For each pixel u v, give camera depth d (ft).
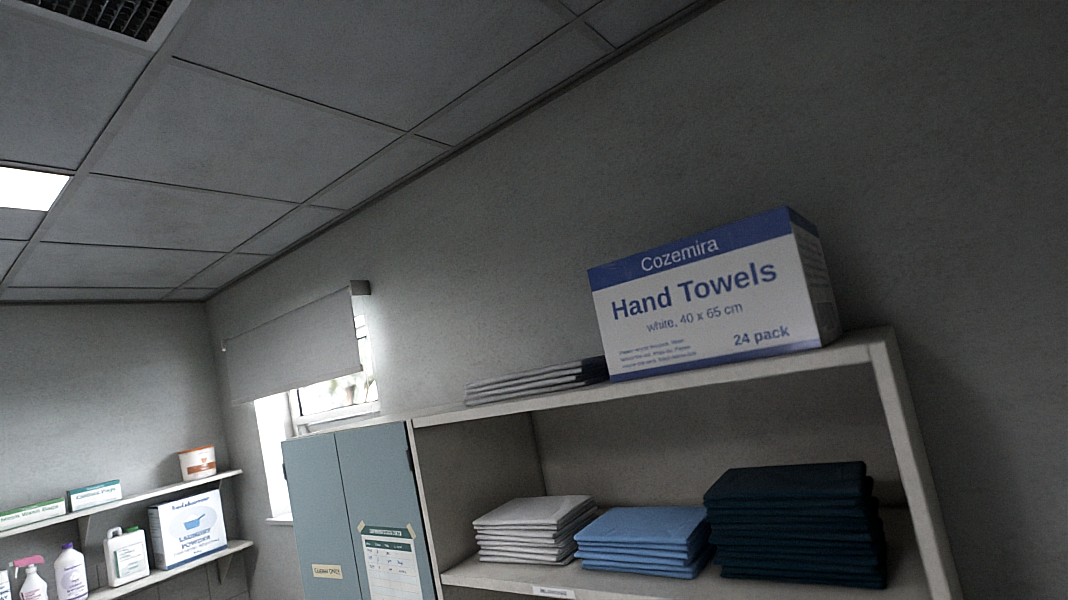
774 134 3.623
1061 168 2.797
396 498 4.018
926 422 3.205
